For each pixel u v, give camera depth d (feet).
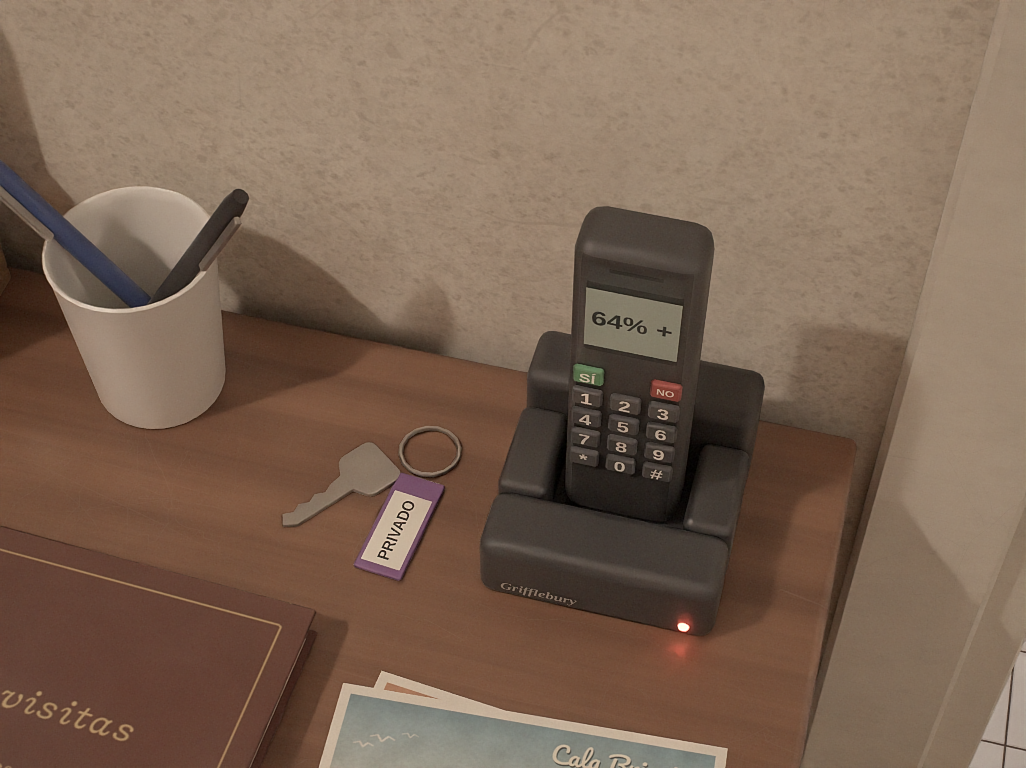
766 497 2.406
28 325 2.601
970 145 2.020
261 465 2.440
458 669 2.238
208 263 2.263
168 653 2.182
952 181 2.084
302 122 2.339
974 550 2.593
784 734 2.180
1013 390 2.310
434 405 2.507
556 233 2.376
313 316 2.652
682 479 2.286
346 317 2.633
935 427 2.407
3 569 2.259
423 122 2.281
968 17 1.940
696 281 1.959
